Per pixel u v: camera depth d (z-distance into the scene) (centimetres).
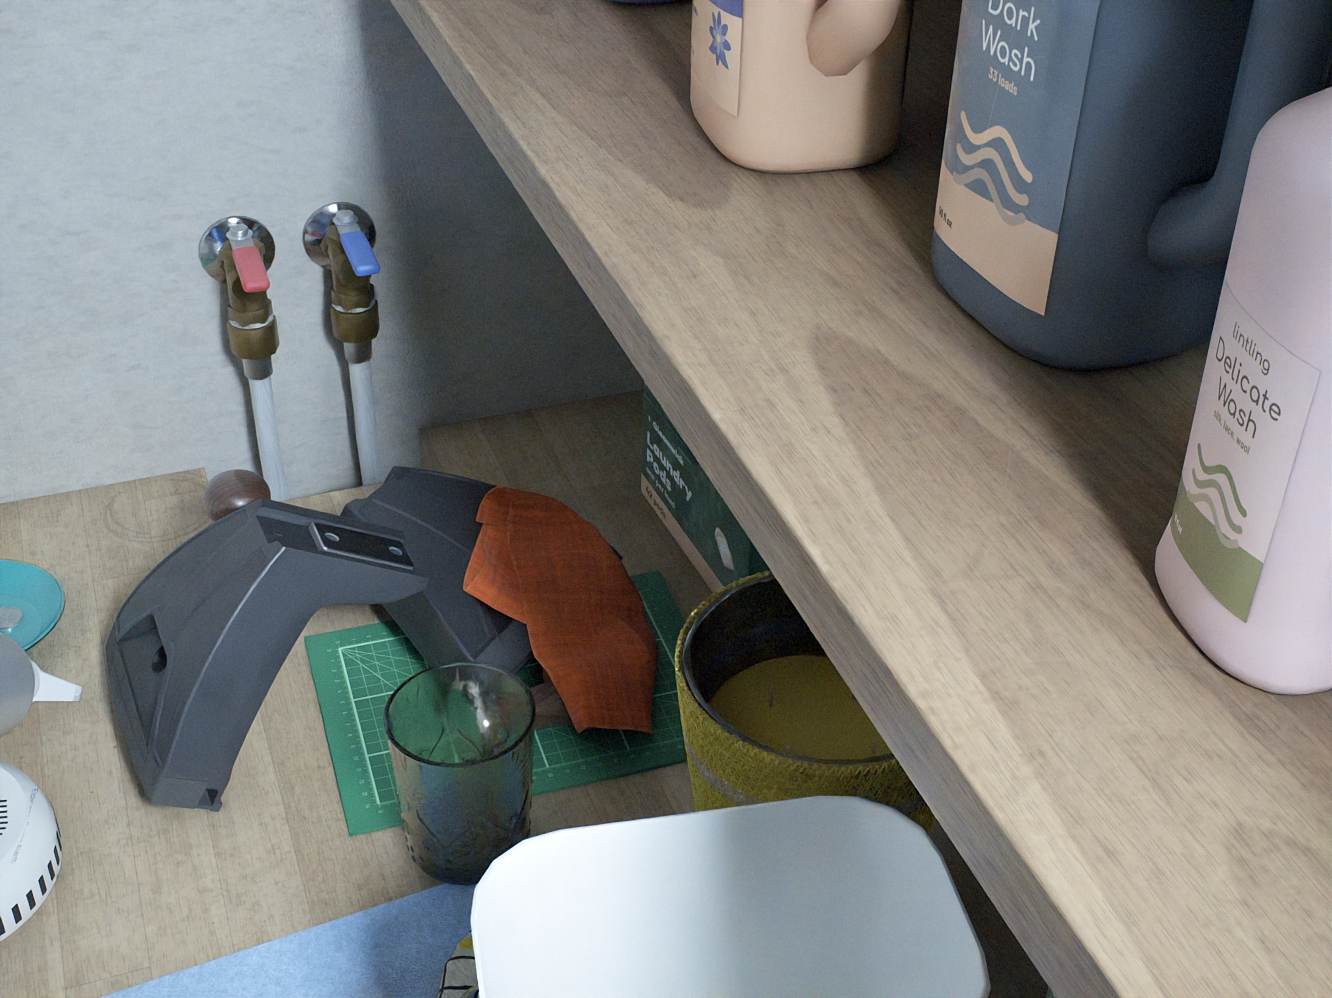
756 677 87.1
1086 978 39.3
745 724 84.2
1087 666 46.9
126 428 118.4
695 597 111.8
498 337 125.4
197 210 111.3
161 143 107.9
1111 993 38.3
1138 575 50.4
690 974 72.8
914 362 60.1
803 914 72.3
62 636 106.6
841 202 70.5
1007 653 47.3
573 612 102.7
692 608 110.8
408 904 89.5
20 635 105.8
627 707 99.0
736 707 85.2
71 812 94.5
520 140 74.7
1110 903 40.0
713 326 61.7
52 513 117.1
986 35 57.1
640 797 96.8
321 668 104.5
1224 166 52.4
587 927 70.2
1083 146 54.6
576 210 69.1
